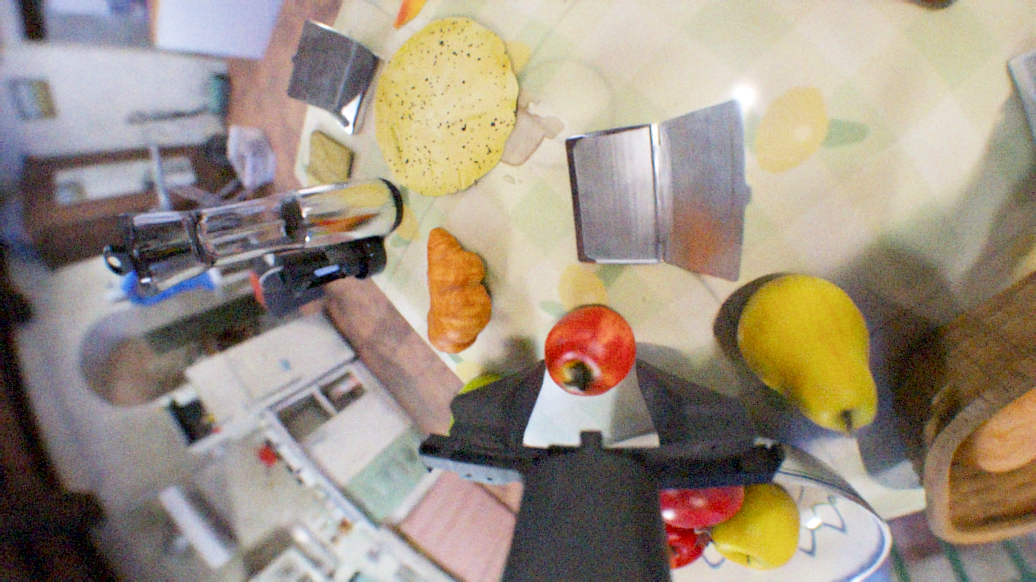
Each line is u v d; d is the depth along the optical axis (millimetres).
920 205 90
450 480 1993
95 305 1278
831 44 87
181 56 1512
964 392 66
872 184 102
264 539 1294
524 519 77
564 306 227
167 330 2005
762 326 119
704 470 98
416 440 2080
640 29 130
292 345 1903
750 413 181
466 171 220
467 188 228
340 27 225
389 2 190
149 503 954
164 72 1486
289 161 1765
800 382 90
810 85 101
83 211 1158
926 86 68
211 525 1027
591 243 196
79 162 1218
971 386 63
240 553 1137
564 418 275
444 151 223
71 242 1139
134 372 2501
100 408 1025
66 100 923
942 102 66
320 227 200
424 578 1701
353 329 2113
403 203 269
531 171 198
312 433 1657
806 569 132
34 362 781
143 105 1524
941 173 78
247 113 1933
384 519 1544
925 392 89
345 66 232
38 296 937
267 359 1717
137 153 1678
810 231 128
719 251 129
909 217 95
